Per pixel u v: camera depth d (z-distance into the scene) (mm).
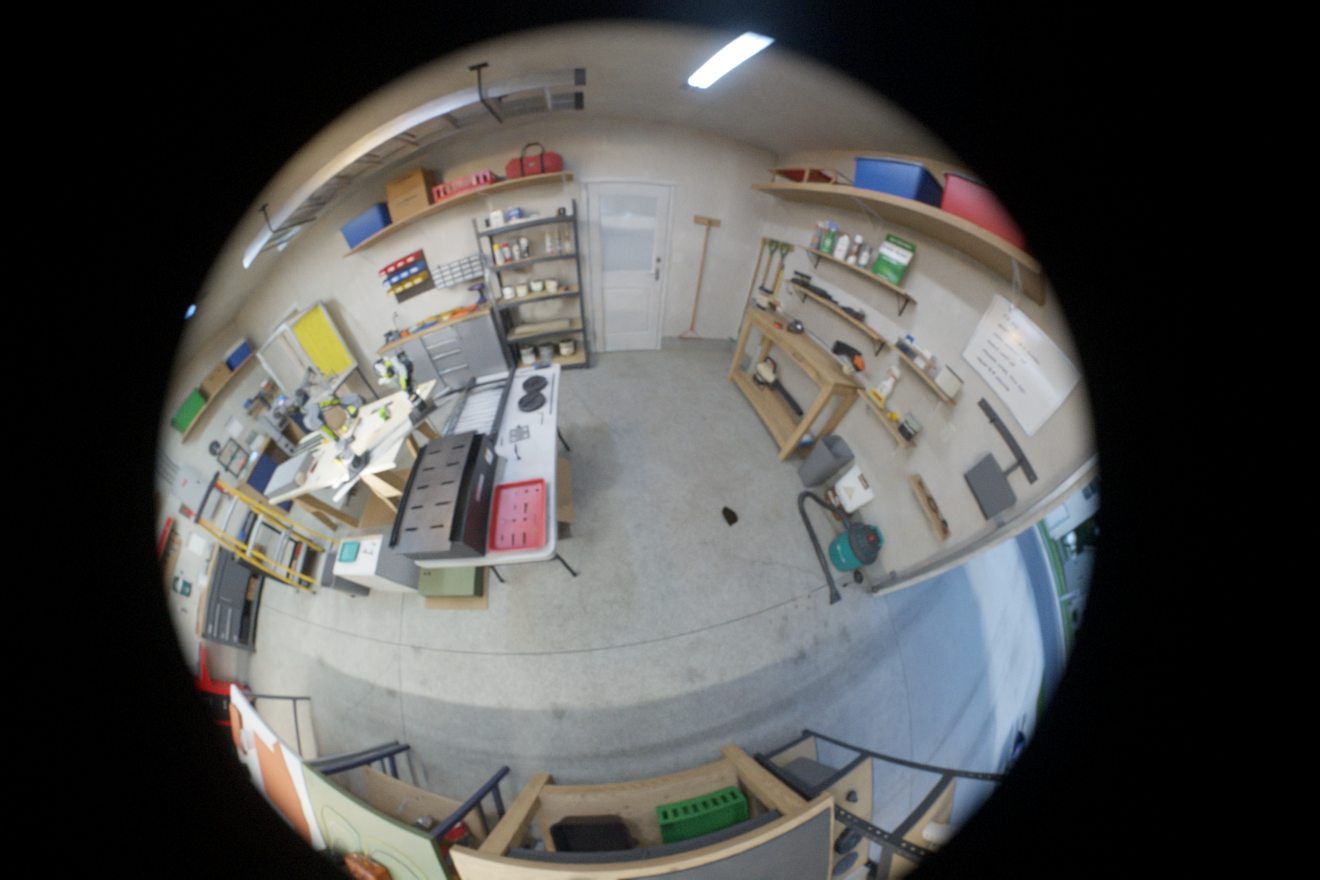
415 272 1388
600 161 972
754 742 880
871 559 1170
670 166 1039
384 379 928
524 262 1500
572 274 1959
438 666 1063
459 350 1990
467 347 1994
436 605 1266
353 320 1420
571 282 2035
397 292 1464
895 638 1070
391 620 1161
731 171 1021
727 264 1965
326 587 869
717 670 1147
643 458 1935
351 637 1011
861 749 450
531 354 2499
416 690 943
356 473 844
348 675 842
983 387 372
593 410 2235
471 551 696
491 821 524
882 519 1255
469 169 739
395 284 1381
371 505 1617
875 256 694
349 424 838
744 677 1111
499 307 1800
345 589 999
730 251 1825
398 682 940
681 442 2036
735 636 1248
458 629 1211
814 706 944
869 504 1376
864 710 837
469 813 378
